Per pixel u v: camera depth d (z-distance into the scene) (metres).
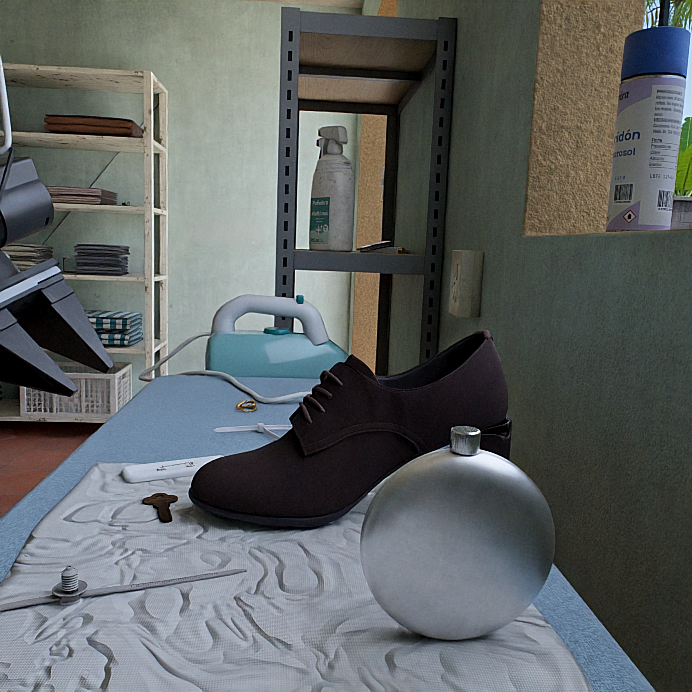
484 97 1.149
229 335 1.012
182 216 3.805
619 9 0.899
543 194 0.930
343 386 0.465
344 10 3.695
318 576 0.393
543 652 0.326
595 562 0.681
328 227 1.479
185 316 3.893
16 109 3.658
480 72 1.180
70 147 3.628
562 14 0.895
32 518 0.459
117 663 0.305
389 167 2.179
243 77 3.713
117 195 3.666
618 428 0.641
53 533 0.435
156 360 3.921
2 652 0.309
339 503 0.459
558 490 0.781
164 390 0.867
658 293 0.576
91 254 3.591
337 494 0.457
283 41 1.346
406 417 0.460
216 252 3.849
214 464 0.466
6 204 0.594
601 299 0.684
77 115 3.375
